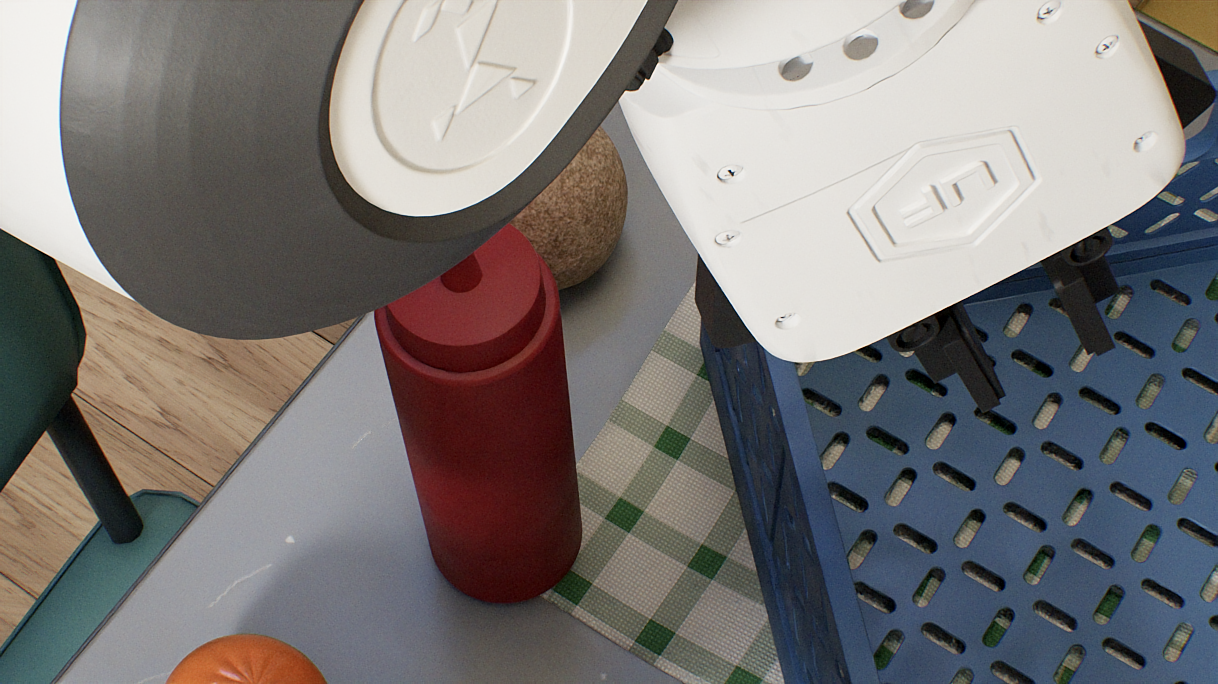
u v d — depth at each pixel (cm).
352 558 82.4
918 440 83.3
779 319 48.5
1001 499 82.1
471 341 66.3
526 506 75.0
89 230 28.0
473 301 66.9
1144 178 47.8
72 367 97.2
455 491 73.8
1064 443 83.2
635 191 89.9
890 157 44.5
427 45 28.1
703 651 80.3
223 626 81.1
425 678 80.1
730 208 44.8
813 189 44.7
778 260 46.5
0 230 88.3
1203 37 125.7
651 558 82.1
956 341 53.1
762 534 78.9
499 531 76.0
